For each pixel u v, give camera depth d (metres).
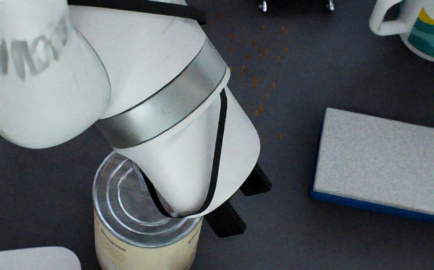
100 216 0.729
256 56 0.913
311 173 0.875
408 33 0.910
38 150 0.863
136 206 0.738
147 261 0.753
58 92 0.524
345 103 0.903
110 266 0.794
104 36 0.544
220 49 0.913
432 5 0.855
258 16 0.929
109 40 0.546
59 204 0.847
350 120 0.867
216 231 0.631
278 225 0.855
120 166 0.749
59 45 0.509
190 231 0.730
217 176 0.594
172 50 0.569
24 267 0.796
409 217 0.860
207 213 0.625
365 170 0.851
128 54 0.557
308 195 0.867
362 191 0.844
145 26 0.561
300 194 0.867
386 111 0.903
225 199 0.606
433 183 0.851
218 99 0.604
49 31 0.501
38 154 0.862
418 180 0.851
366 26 0.934
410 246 0.857
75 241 0.836
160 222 0.734
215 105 0.600
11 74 0.514
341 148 0.857
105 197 0.739
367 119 0.869
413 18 0.890
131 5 0.554
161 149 0.584
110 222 0.732
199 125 0.590
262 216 0.857
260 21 0.927
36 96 0.522
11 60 0.507
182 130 0.580
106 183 0.743
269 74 0.908
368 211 0.866
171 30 0.570
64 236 0.837
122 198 0.740
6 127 0.548
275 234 0.851
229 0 0.933
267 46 0.918
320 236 0.854
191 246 0.772
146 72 0.565
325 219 0.860
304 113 0.896
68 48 0.515
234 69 0.907
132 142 0.585
